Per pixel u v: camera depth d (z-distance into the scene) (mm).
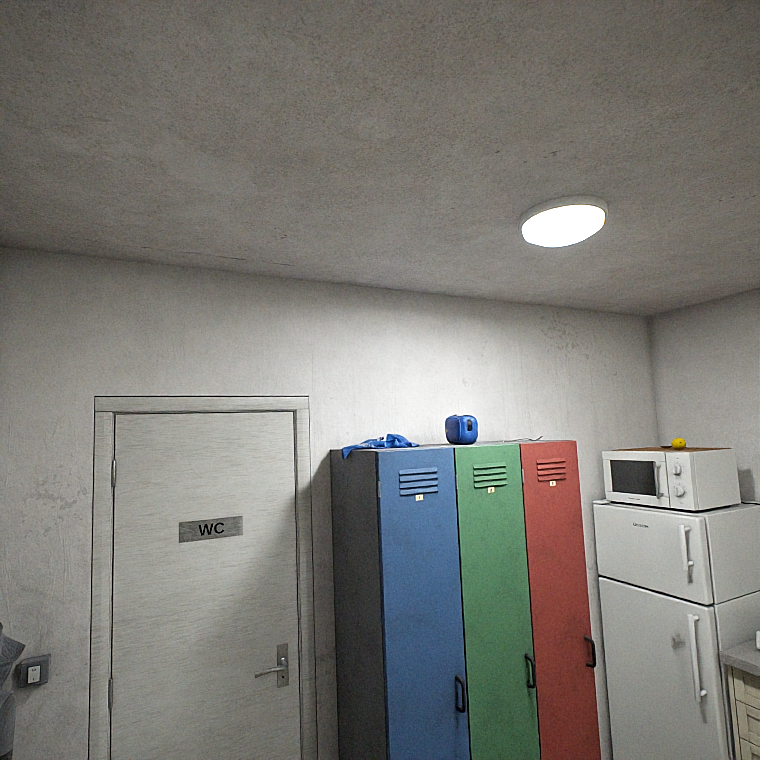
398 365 2172
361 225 1519
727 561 2134
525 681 1747
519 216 1499
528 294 2373
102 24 757
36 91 894
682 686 2132
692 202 1451
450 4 746
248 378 1876
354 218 1468
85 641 1562
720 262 2009
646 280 2219
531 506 1843
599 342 2760
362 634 1681
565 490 1926
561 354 2620
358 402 2068
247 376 1875
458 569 1673
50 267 1628
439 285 2170
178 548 1722
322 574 1923
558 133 1084
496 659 1703
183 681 1686
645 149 1161
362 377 2089
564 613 1858
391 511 1585
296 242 1630
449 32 799
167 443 1742
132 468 1686
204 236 1554
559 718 1796
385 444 1813
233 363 1857
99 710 1559
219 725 1720
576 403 2630
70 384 1618
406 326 2212
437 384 2252
